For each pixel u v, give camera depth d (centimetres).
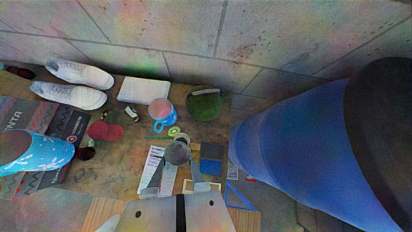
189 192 40.9
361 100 17.5
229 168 124.2
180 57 38.1
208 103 39.0
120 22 28.2
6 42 40.9
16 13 28.6
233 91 55.3
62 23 30.2
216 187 41.9
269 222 110.6
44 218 100.0
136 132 46.5
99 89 50.3
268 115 42.2
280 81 42.1
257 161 45.2
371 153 15.0
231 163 88.5
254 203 115.2
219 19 24.6
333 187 20.8
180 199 11.8
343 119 20.2
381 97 18.1
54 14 27.8
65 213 102.4
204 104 38.8
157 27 28.4
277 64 34.4
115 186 40.2
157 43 33.5
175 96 52.3
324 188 22.1
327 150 21.3
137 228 8.9
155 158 43.4
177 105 51.1
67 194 107.2
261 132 41.7
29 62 53.6
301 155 25.7
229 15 23.5
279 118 35.6
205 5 22.3
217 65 39.4
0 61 52.7
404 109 17.7
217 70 42.0
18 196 27.7
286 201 117.3
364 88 18.3
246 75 42.1
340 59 28.8
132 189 40.3
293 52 29.4
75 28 31.4
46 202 103.9
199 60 38.3
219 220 10.2
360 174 17.5
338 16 20.3
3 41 40.5
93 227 49.3
